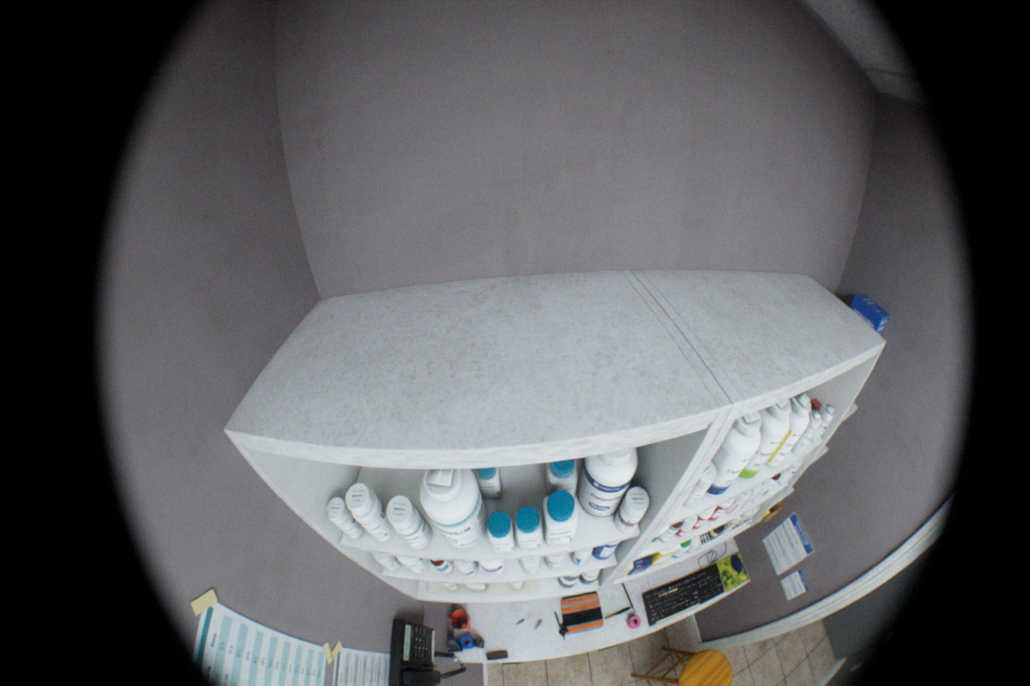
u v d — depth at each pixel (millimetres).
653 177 394
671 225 438
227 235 199
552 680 1115
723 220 437
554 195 399
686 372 267
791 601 557
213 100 120
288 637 166
